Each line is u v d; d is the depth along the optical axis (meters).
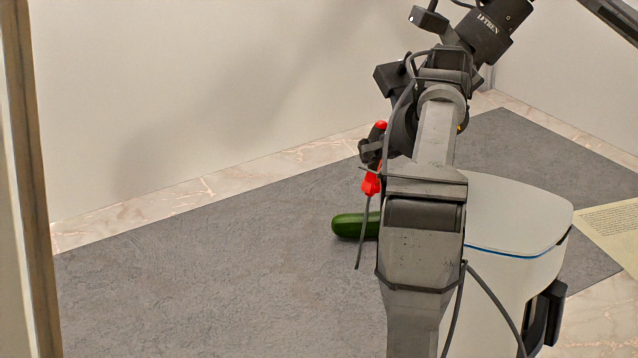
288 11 2.164
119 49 1.975
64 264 1.904
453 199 1.168
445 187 1.179
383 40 2.337
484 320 1.496
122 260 1.918
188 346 1.712
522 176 2.200
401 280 1.142
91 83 1.966
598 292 1.855
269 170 2.212
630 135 2.282
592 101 2.341
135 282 1.861
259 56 2.163
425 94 1.352
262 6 2.124
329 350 1.709
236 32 2.110
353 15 2.264
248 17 2.114
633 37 1.541
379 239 1.145
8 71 0.737
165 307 1.801
